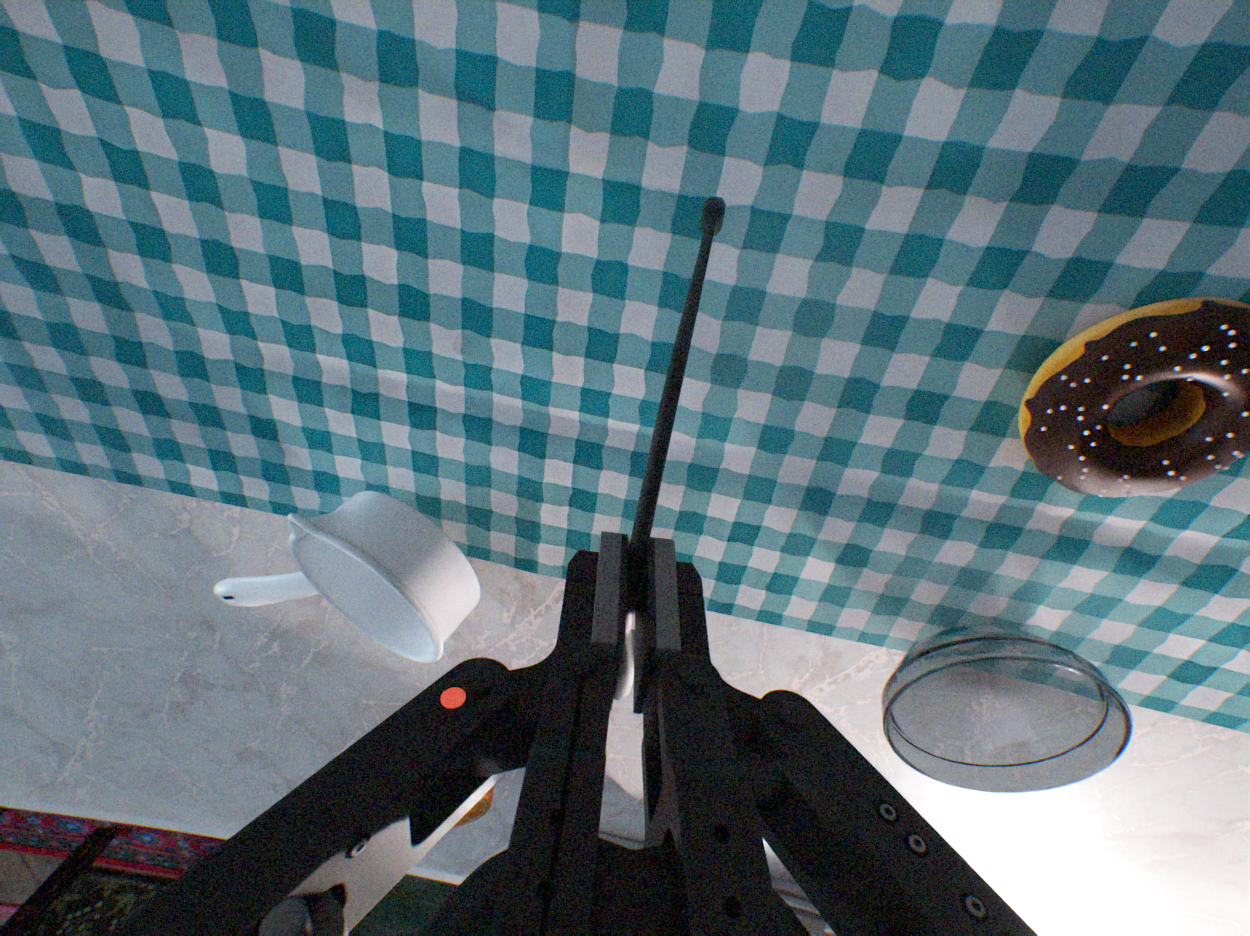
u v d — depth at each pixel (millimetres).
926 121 308
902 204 327
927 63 297
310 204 374
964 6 286
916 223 330
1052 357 343
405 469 470
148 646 641
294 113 348
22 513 557
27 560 590
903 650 496
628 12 302
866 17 291
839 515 433
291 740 704
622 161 334
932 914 94
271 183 371
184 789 790
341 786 96
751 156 325
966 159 314
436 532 434
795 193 330
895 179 322
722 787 99
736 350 380
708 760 107
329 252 387
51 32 349
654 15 301
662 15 301
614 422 421
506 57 319
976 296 346
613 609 133
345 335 415
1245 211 314
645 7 300
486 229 365
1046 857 608
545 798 93
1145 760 519
